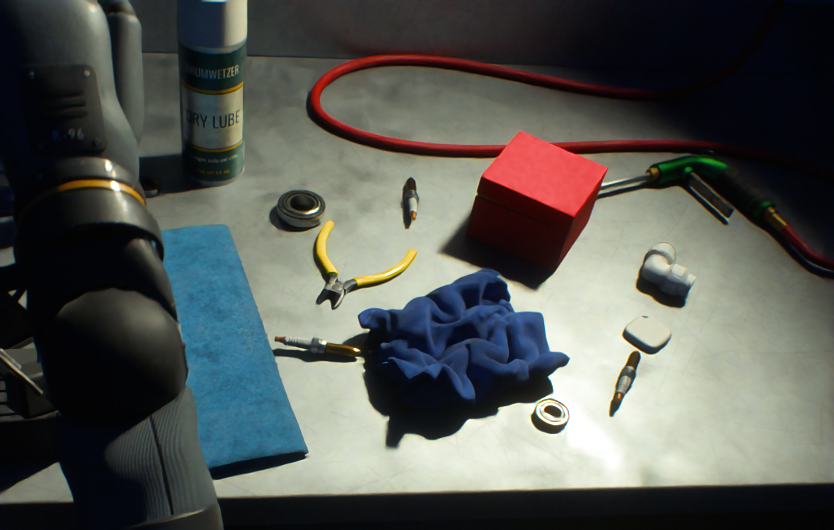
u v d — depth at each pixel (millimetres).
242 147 1016
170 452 396
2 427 731
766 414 871
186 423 406
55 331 397
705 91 1248
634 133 1166
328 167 1065
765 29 1203
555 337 914
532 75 1215
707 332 937
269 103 1141
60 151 432
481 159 1101
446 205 1038
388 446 808
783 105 1241
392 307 923
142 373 394
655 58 1262
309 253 965
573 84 1210
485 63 1247
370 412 832
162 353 400
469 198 1050
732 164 1139
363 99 1164
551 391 867
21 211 426
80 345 389
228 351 852
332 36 1199
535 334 876
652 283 980
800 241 1020
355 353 867
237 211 1000
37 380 537
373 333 876
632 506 819
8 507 741
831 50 1277
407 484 783
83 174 419
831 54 1282
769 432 856
